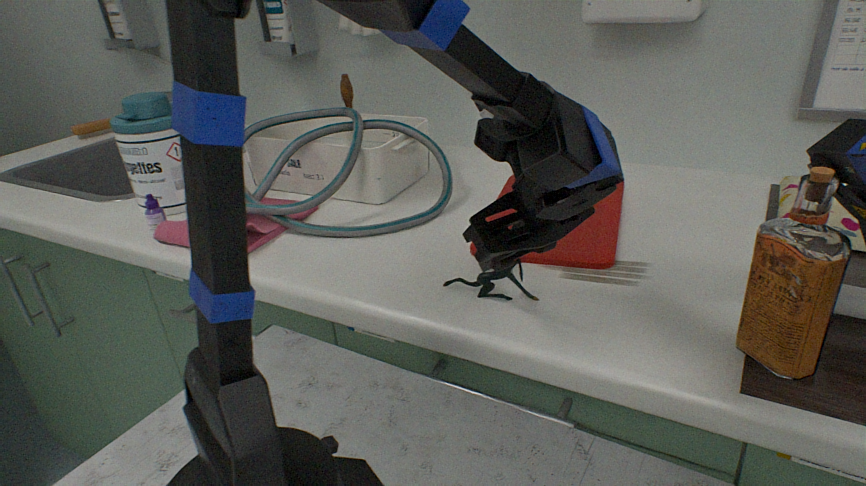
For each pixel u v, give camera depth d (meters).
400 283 0.741
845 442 0.481
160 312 1.009
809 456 0.500
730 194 0.908
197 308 0.349
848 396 0.513
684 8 0.832
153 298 1.003
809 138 0.911
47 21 1.723
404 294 0.717
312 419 0.574
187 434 0.569
